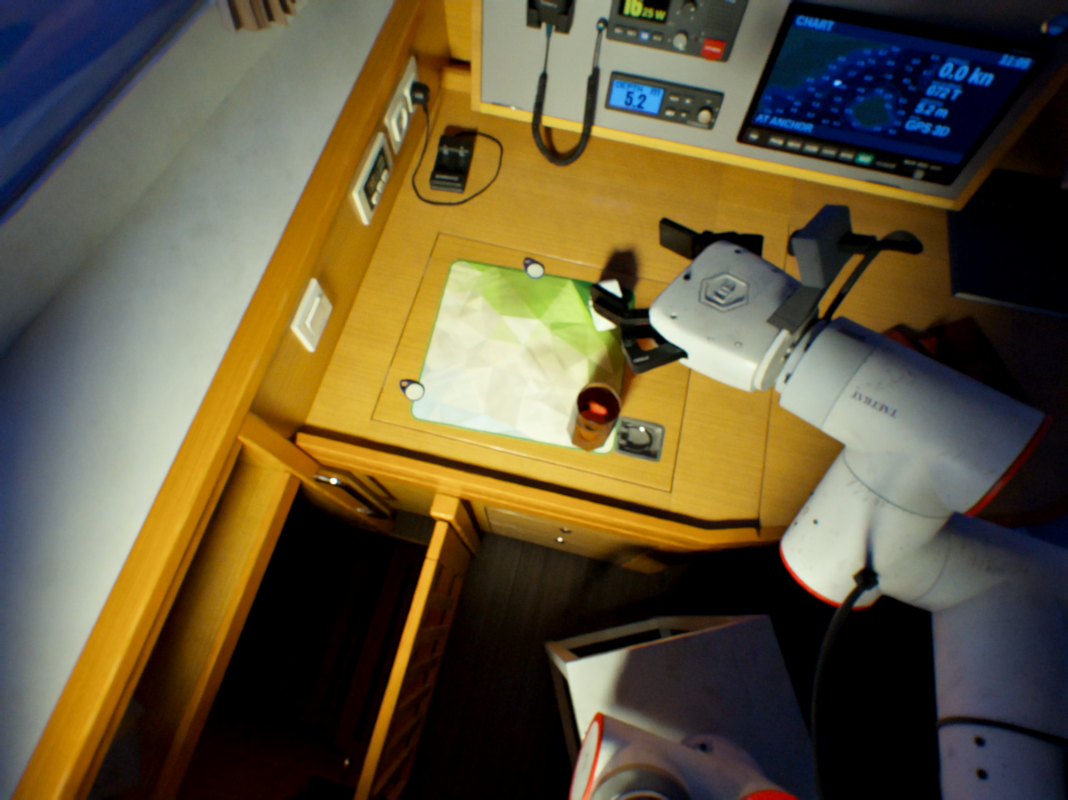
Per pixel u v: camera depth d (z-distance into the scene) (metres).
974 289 1.049
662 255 1.079
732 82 0.989
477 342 1.005
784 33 0.907
